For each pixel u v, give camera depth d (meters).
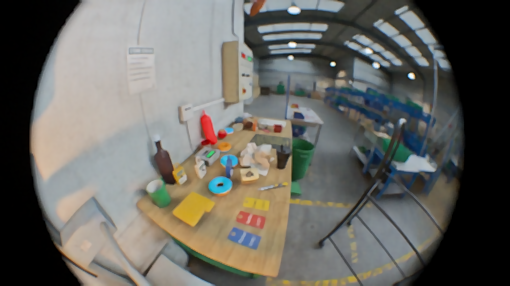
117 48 0.191
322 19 4.092
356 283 0.292
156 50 0.367
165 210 0.382
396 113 2.266
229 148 0.796
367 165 1.548
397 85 5.550
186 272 0.371
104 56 0.155
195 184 0.534
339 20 3.666
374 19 1.862
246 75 1.108
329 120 4.874
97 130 0.211
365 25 2.894
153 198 0.358
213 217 0.389
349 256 0.602
